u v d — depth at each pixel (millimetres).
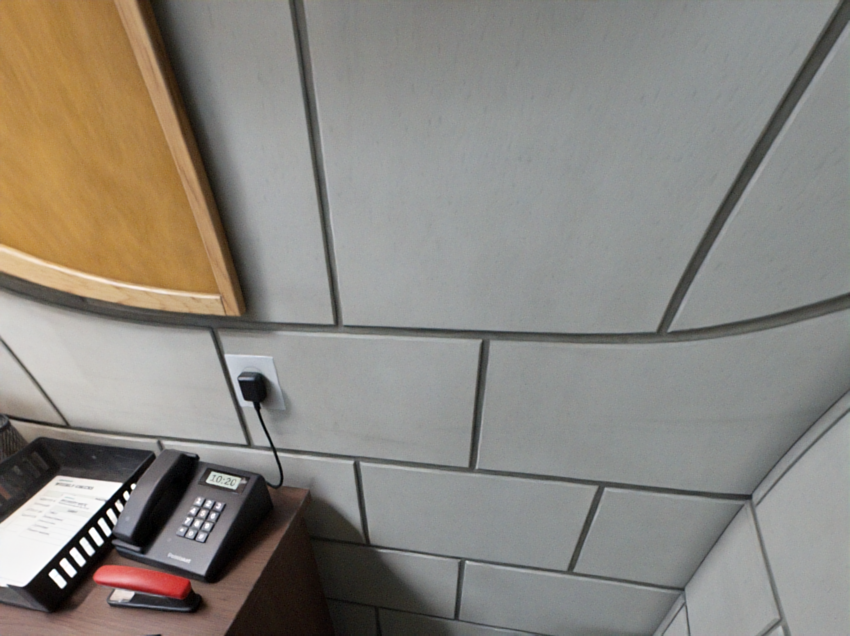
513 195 500
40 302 745
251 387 716
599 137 474
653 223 497
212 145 550
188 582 682
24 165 621
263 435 813
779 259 508
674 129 469
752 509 671
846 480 523
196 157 549
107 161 583
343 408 731
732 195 490
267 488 798
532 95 469
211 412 803
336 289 606
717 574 719
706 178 481
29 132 600
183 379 766
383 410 716
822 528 528
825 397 577
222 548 735
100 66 544
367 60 484
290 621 906
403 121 493
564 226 506
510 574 916
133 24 514
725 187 483
